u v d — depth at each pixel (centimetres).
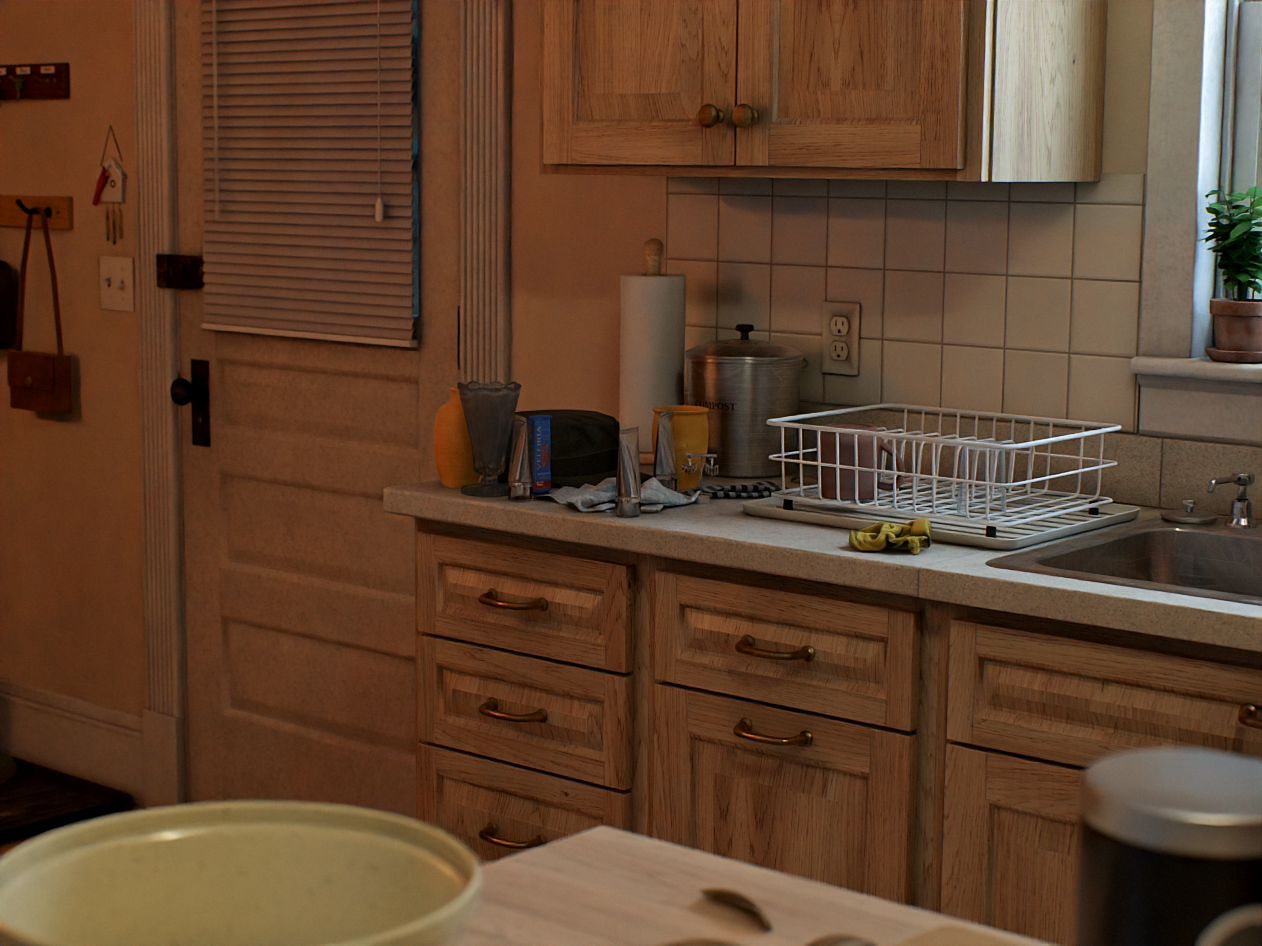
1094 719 254.5
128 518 469.3
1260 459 300.1
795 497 298.6
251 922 123.7
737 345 335.7
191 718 462.3
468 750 321.6
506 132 385.4
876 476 289.8
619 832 158.9
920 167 293.2
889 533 273.4
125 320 463.0
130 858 121.8
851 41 298.3
